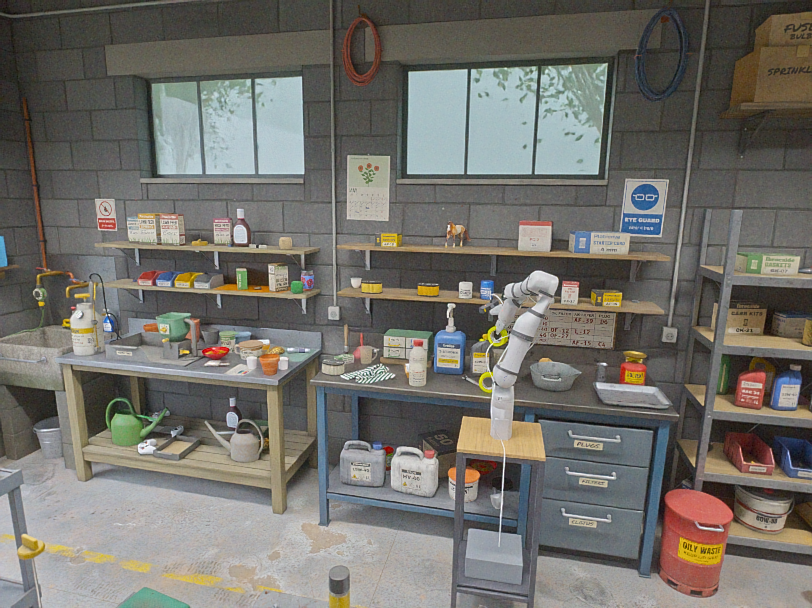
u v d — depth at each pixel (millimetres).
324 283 3305
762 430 2871
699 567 2352
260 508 3042
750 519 2659
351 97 3032
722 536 2325
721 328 2430
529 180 2880
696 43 2580
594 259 2899
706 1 2520
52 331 3741
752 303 2595
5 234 3518
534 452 2094
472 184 2976
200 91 3380
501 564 2252
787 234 2654
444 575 2516
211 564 2568
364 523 2915
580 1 2661
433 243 3091
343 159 3116
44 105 3524
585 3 2658
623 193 2796
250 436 3101
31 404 3626
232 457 3127
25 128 3597
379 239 2918
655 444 2398
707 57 2580
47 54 3440
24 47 3470
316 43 3016
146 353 3204
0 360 3370
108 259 3647
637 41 2638
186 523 2890
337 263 3258
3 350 3342
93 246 3660
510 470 3088
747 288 2748
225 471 3015
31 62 3482
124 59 3318
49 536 2756
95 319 3122
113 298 3703
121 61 3326
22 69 3509
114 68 3347
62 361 3101
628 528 2496
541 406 2442
